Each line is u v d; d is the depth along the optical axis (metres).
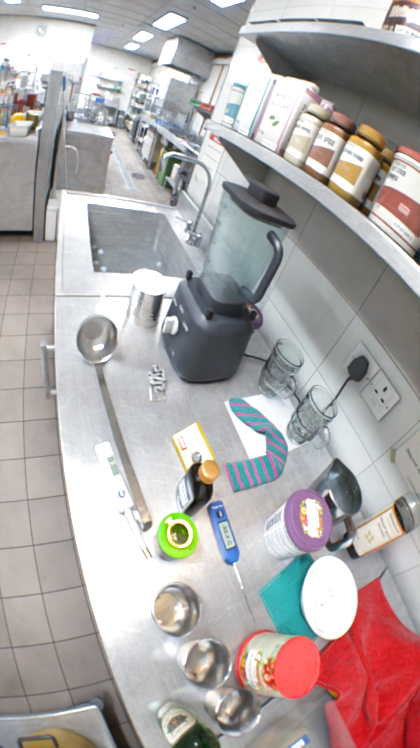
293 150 0.499
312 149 0.458
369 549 0.466
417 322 0.512
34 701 0.452
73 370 0.578
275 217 0.482
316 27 0.366
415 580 0.445
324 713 0.246
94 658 0.699
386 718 0.202
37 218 2.150
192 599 0.328
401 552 0.500
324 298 0.753
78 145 2.312
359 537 0.495
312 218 0.768
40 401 1.375
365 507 0.619
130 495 0.444
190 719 0.181
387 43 0.255
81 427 0.502
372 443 0.618
